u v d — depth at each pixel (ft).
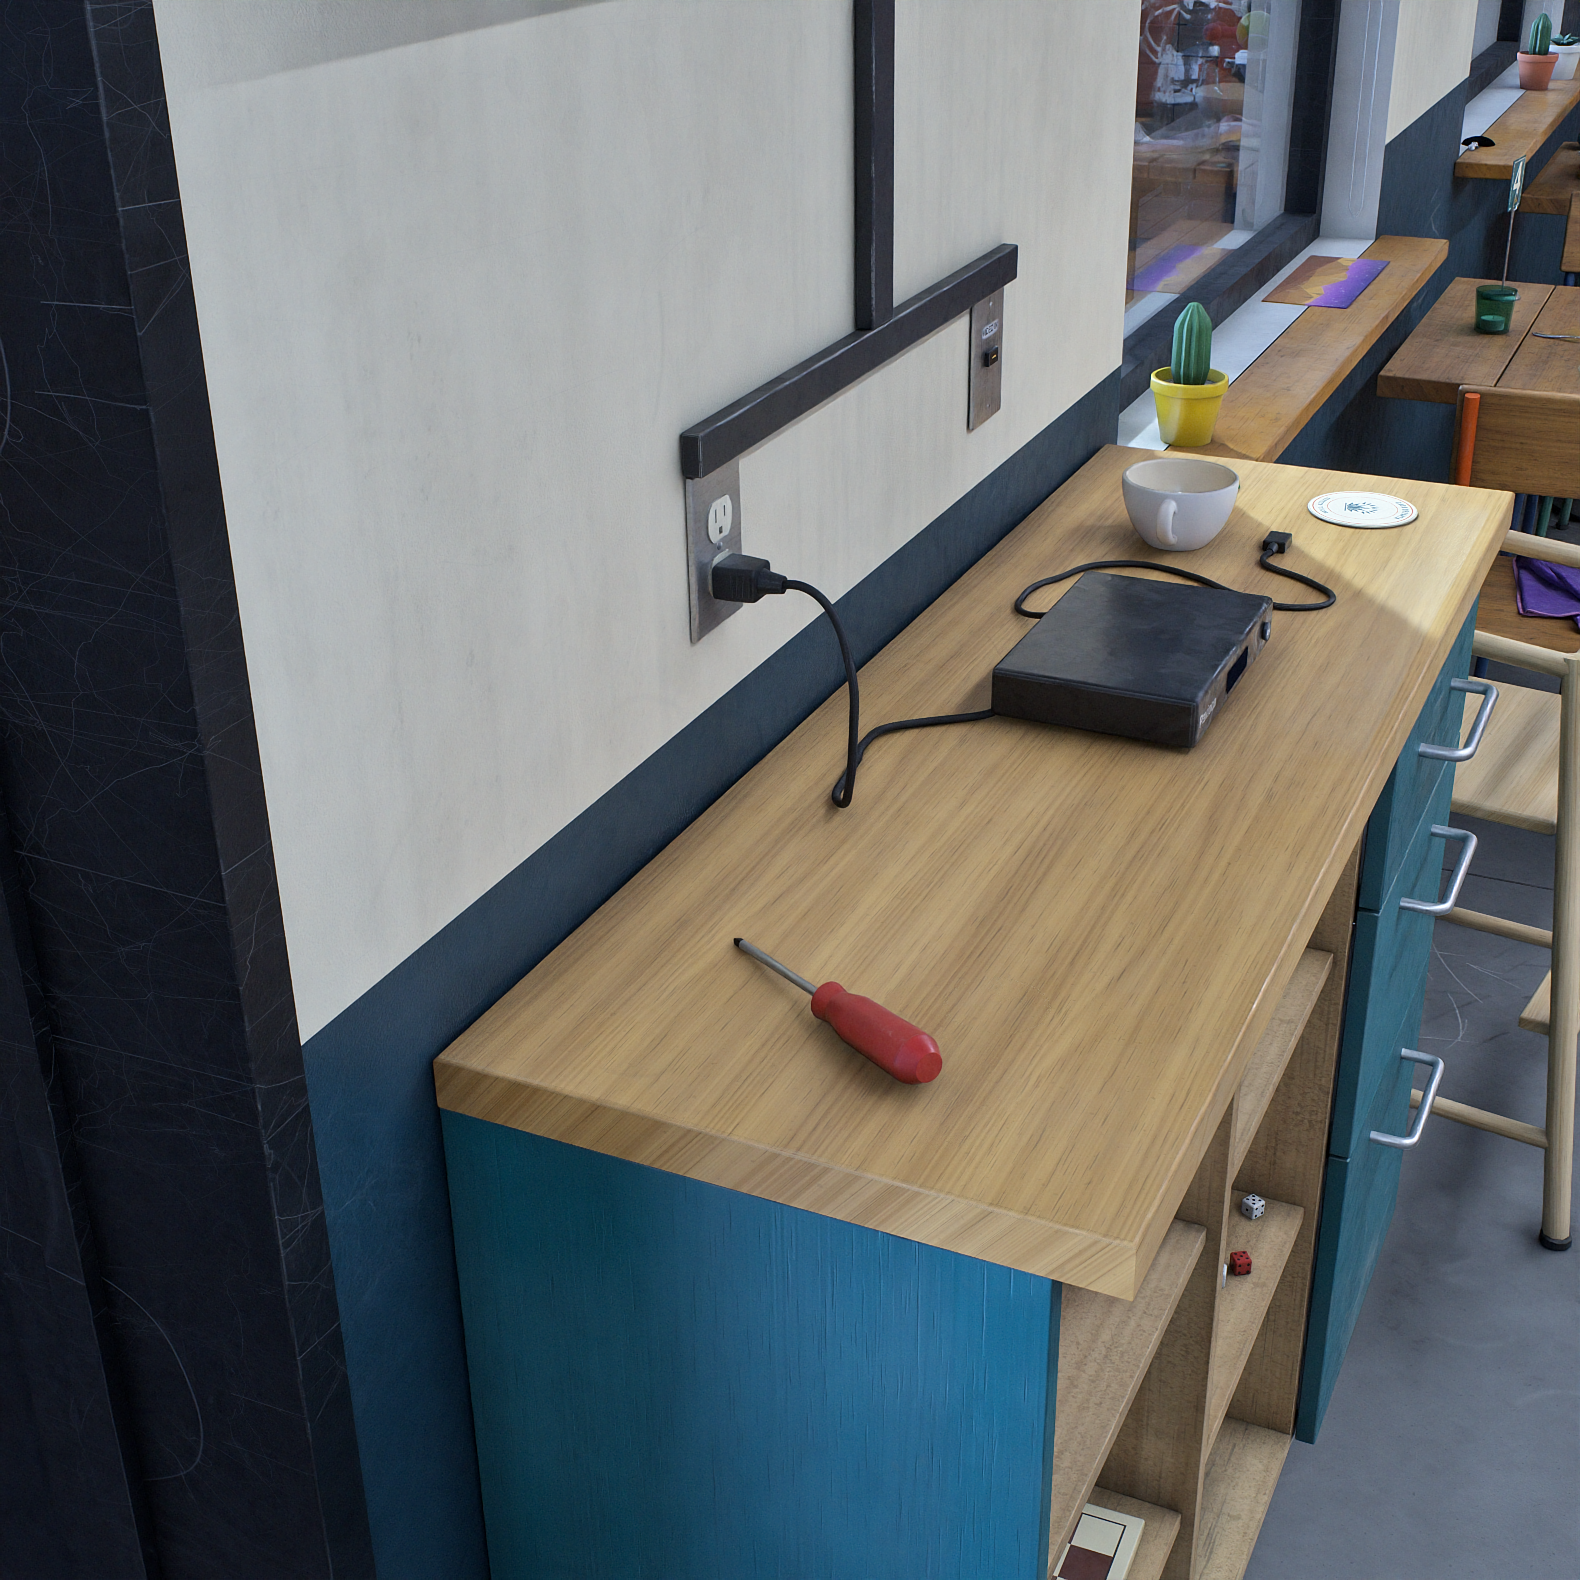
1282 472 6.996
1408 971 7.032
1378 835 5.985
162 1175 3.676
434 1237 4.128
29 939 3.551
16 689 3.321
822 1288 3.795
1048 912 4.426
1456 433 9.518
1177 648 5.309
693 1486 4.169
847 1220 3.701
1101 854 4.649
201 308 3.052
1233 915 4.402
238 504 3.203
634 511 4.343
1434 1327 7.994
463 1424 4.371
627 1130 3.841
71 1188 3.759
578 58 3.845
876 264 5.121
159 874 3.356
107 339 2.943
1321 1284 6.705
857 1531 4.019
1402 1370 7.788
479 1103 3.979
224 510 3.146
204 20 2.953
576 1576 4.448
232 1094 3.504
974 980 4.190
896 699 5.409
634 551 4.373
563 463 4.051
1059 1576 5.219
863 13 4.860
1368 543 6.379
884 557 5.653
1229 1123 4.900
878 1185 3.636
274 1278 3.660
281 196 3.167
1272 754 5.086
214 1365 3.843
